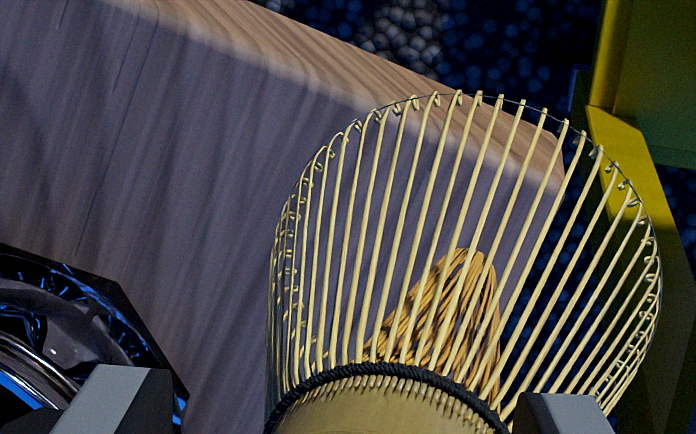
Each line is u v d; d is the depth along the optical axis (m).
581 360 1.057
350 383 0.123
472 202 0.227
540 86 0.974
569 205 1.007
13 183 0.241
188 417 0.255
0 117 0.236
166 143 0.233
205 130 0.230
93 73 0.230
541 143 0.243
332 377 0.125
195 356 0.249
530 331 1.055
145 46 0.226
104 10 0.225
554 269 1.030
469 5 0.959
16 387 0.192
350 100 0.224
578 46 0.957
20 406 0.193
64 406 0.195
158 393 0.099
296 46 0.235
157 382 0.100
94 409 0.092
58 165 0.238
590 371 1.060
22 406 0.193
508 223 0.227
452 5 0.962
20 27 0.229
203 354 0.248
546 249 1.025
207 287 0.243
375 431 0.112
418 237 0.142
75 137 0.235
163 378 0.102
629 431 0.401
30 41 0.229
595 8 0.944
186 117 0.230
